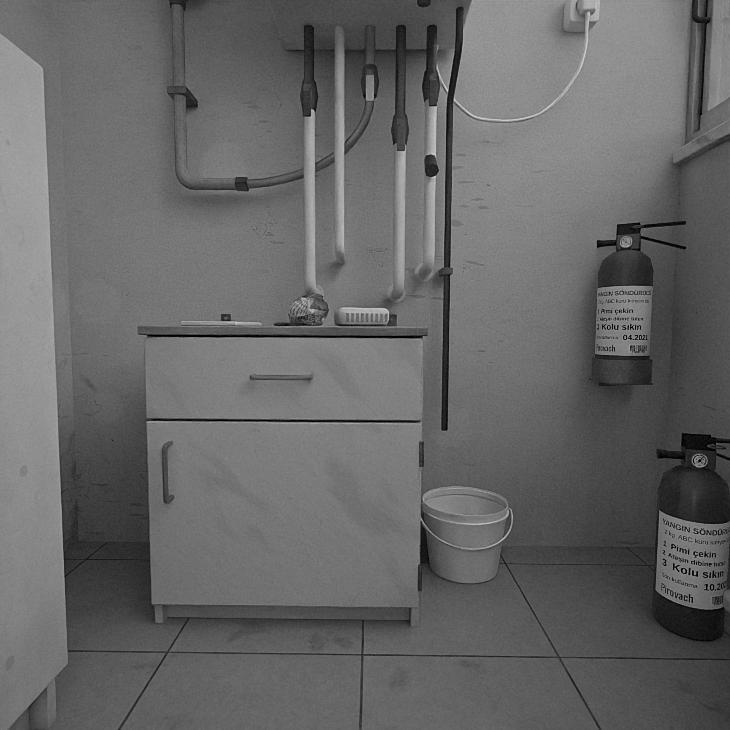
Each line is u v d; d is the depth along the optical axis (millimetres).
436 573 1105
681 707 721
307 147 1078
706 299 1086
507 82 1172
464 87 1174
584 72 1168
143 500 1259
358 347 858
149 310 1223
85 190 1203
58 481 662
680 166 1180
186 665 806
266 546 886
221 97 1183
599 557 1193
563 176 1186
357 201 1197
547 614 954
